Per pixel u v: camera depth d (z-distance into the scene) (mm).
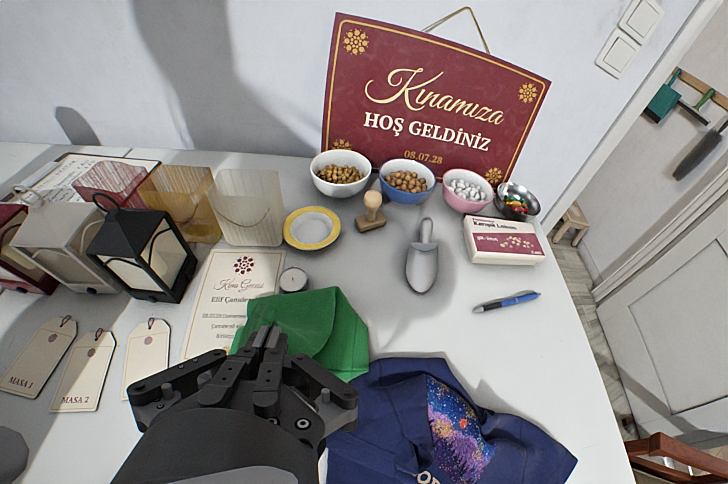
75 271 144
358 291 346
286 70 333
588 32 385
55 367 118
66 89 180
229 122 360
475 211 496
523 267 501
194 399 84
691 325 1066
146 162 281
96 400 130
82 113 215
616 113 543
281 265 315
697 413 949
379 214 417
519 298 439
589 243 1877
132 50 200
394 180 454
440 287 403
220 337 232
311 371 140
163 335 197
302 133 434
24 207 107
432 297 388
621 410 1271
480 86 430
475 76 415
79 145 228
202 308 236
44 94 165
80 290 158
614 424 373
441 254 442
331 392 130
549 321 449
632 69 453
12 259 101
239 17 241
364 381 267
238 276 279
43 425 94
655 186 1385
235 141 393
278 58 313
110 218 138
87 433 114
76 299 155
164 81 255
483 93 441
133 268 167
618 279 1541
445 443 267
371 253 388
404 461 229
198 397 79
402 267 397
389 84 386
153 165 286
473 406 302
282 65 324
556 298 488
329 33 311
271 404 96
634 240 1526
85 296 163
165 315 209
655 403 1161
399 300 364
